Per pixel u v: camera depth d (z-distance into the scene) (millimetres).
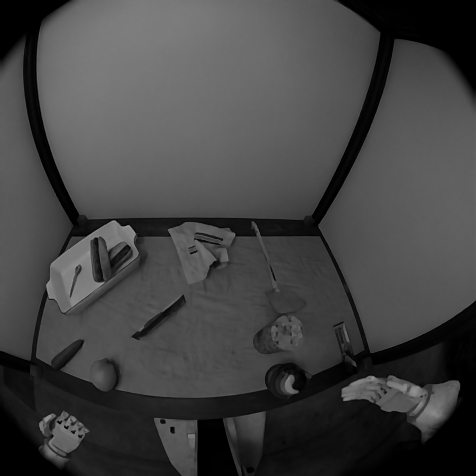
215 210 710
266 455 465
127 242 559
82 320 370
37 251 366
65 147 374
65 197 498
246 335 438
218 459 199
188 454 318
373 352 370
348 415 608
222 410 287
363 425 484
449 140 115
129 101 341
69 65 170
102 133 390
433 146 178
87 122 344
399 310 317
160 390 302
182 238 634
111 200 594
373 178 439
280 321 324
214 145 497
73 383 228
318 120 437
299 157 548
